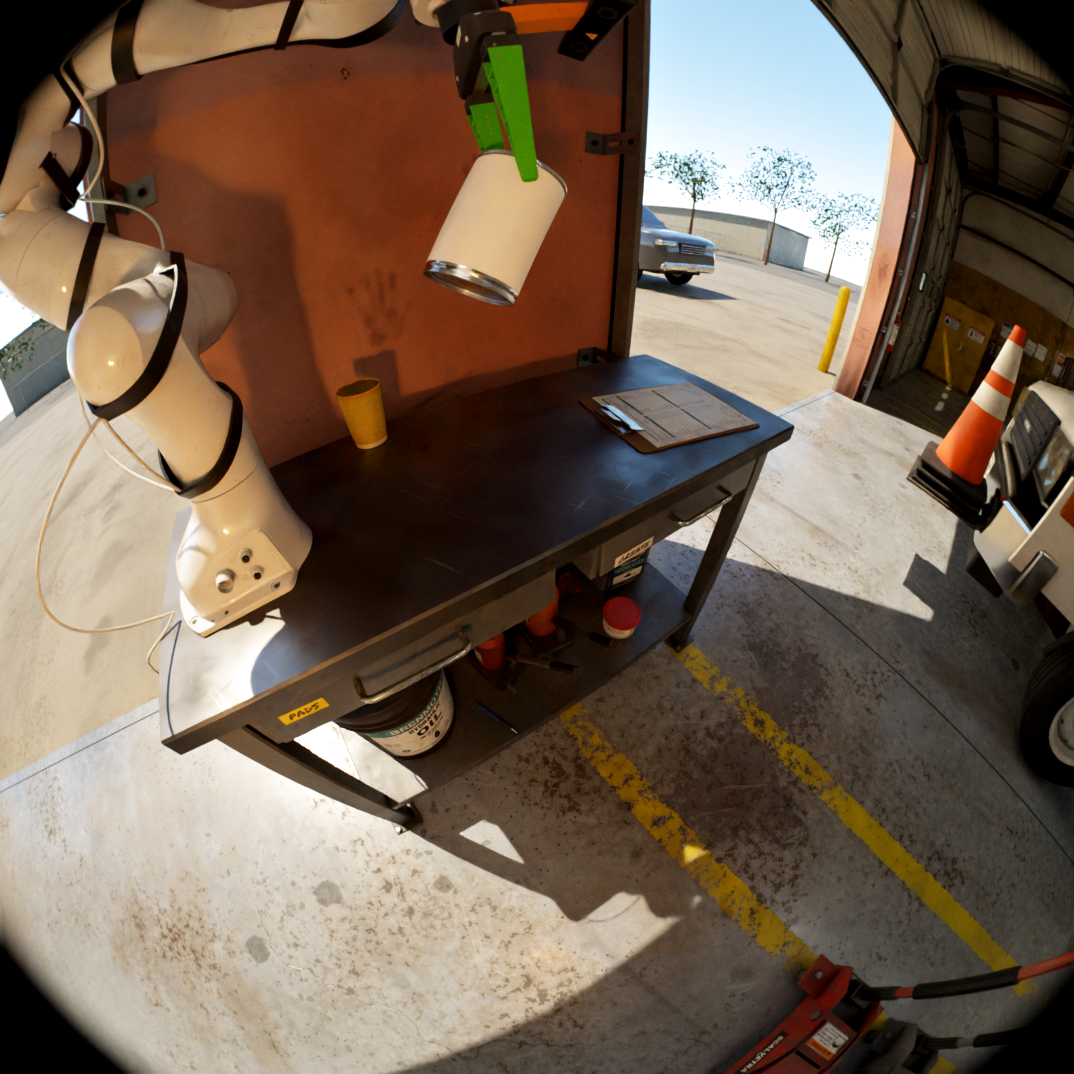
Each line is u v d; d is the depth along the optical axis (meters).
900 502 2.043
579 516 0.531
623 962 0.636
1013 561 0.792
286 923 0.615
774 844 0.838
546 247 0.820
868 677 1.209
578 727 1.154
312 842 0.820
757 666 1.290
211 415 0.295
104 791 0.689
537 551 0.484
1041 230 1.886
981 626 1.304
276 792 0.910
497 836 0.905
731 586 1.563
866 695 1.156
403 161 0.521
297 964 0.527
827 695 1.179
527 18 0.139
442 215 0.643
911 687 1.147
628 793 0.999
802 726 1.107
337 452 0.654
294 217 0.481
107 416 0.191
